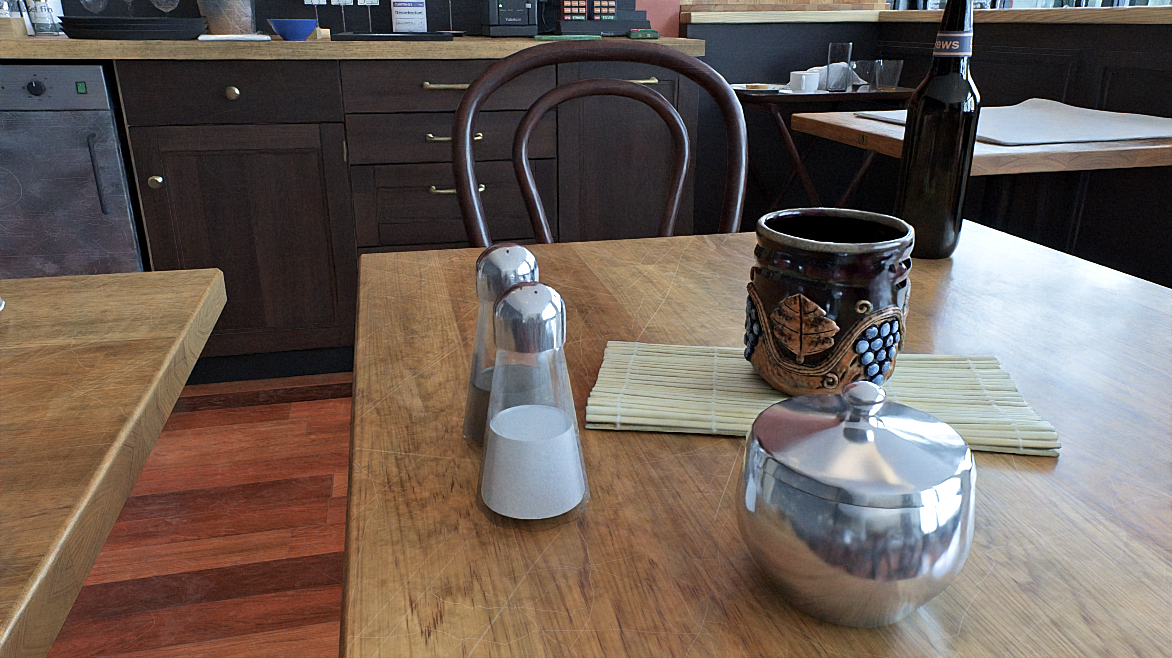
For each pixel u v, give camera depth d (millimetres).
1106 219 2089
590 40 1215
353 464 442
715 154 2969
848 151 3076
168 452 2051
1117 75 2032
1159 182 1945
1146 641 319
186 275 776
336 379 2455
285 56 2112
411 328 629
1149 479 428
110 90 2113
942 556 301
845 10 2989
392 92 2217
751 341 496
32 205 2128
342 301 2368
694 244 858
